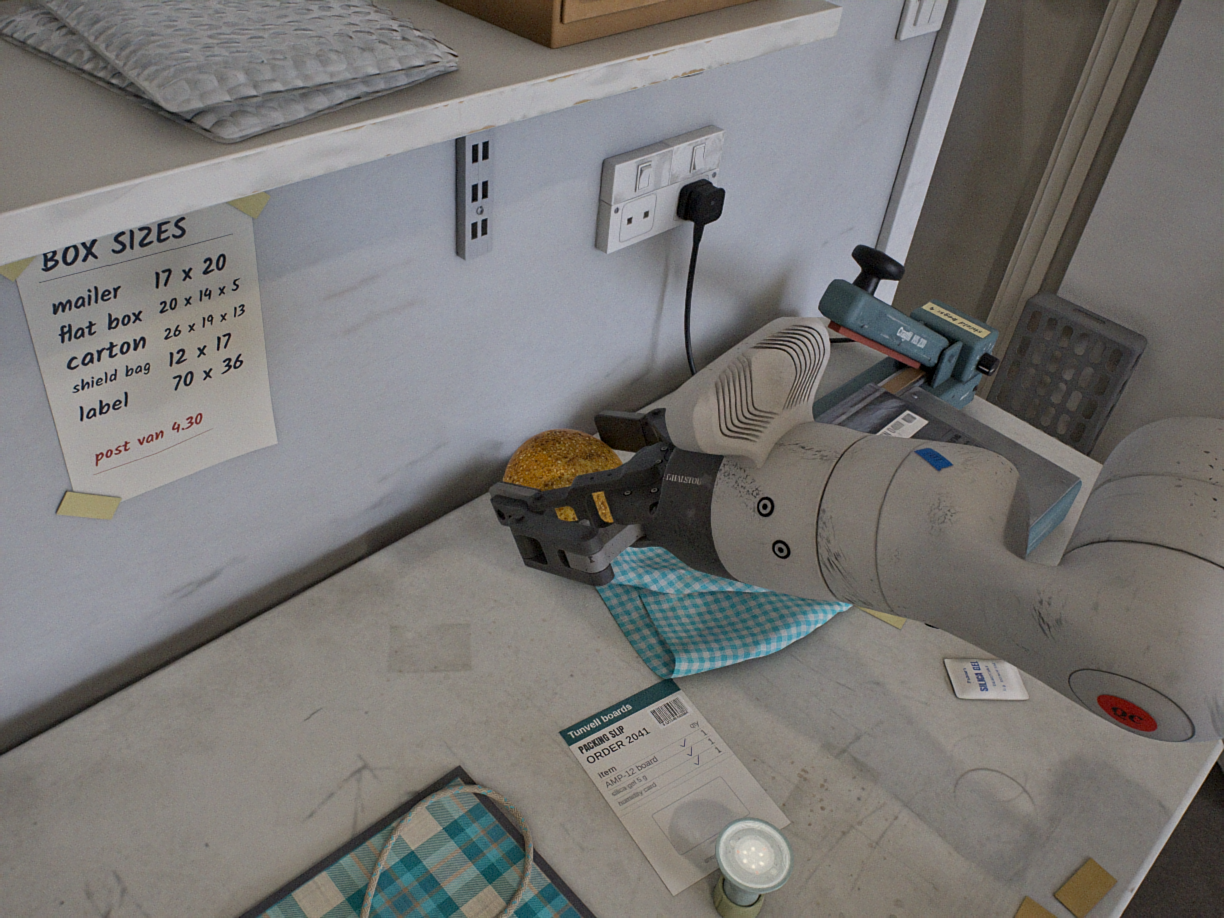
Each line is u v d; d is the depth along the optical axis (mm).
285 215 671
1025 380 2204
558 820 696
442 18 511
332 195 690
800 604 850
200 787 689
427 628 815
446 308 827
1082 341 2073
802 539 389
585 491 478
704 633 824
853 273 1343
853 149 1169
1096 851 713
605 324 999
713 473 421
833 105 1088
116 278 607
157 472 705
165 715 730
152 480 705
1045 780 756
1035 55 2029
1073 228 2033
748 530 405
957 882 686
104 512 688
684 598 862
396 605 830
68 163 353
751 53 558
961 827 719
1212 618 278
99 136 372
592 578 446
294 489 811
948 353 1024
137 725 721
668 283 1041
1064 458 1069
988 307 2338
